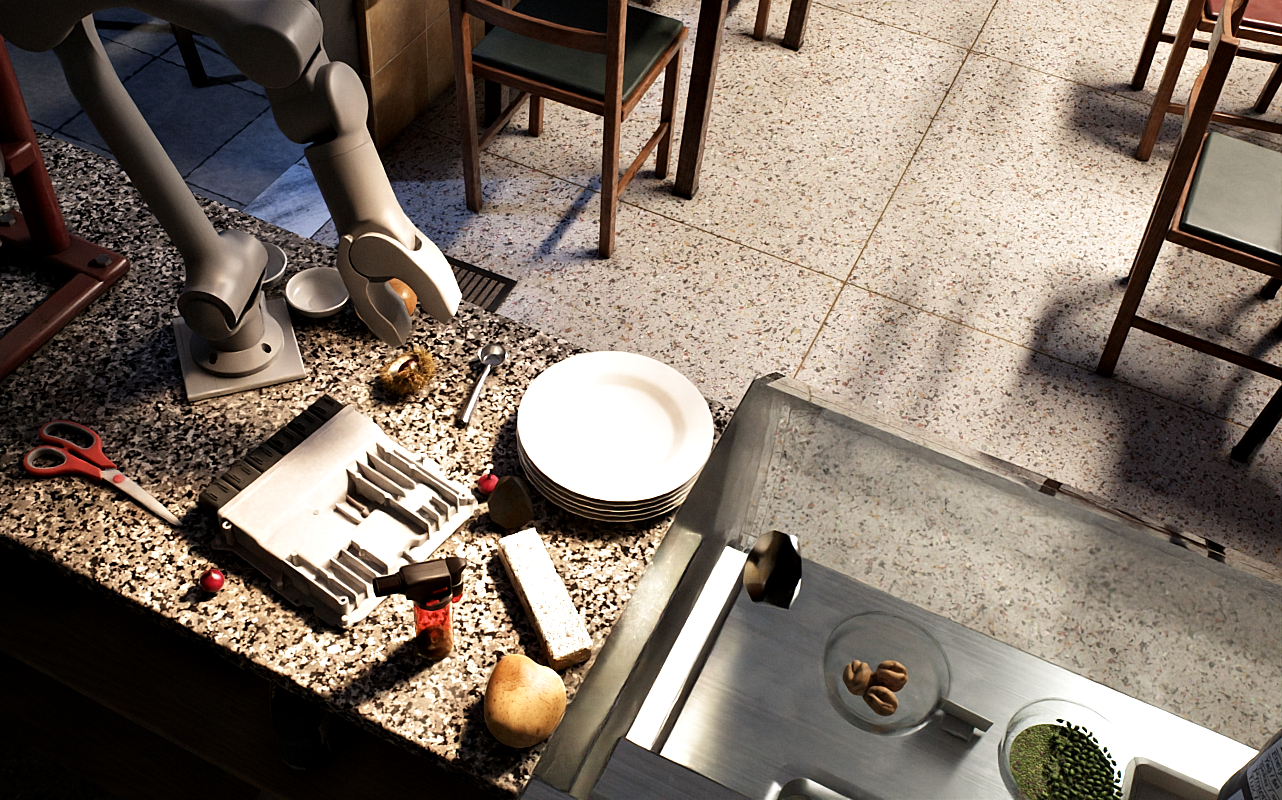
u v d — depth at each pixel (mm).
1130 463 2702
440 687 1192
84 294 1484
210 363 1426
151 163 1251
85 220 1602
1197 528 2593
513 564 1259
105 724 1997
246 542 1263
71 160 1680
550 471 1310
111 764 1953
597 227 3109
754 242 3111
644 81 2780
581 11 2924
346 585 1236
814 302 2978
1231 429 2789
